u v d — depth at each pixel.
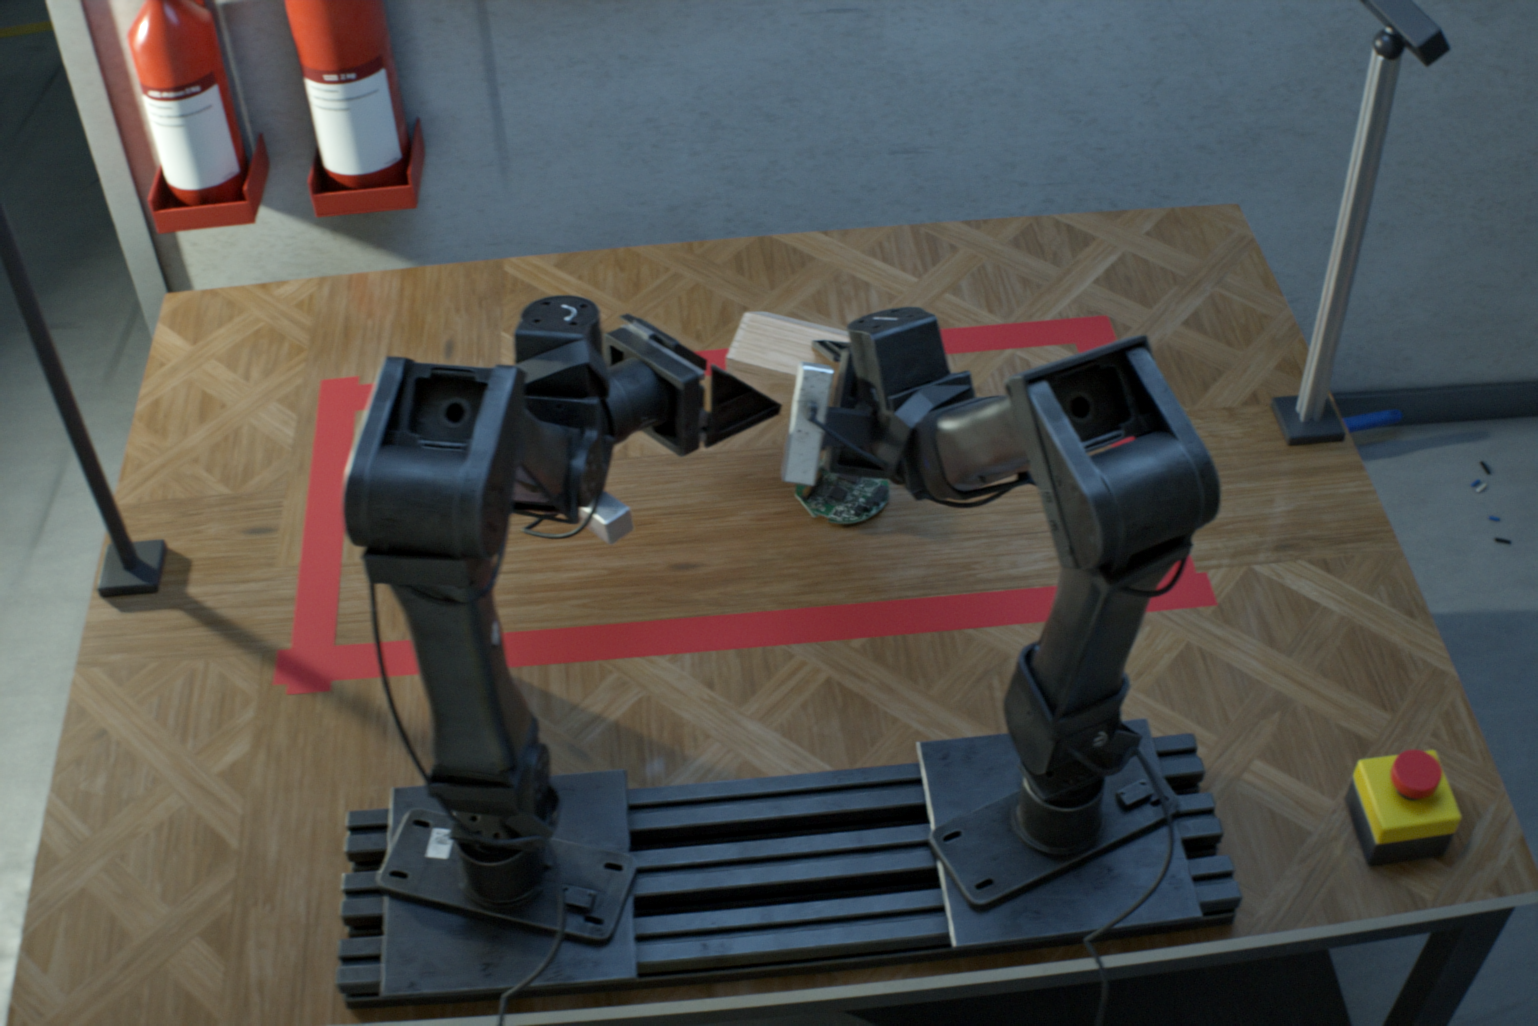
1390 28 1.336
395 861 1.285
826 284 1.842
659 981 1.257
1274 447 1.644
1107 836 1.278
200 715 1.461
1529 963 1.996
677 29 2.123
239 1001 1.263
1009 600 1.521
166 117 2.017
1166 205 2.363
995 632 1.496
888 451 1.281
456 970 1.229
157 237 2.283
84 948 1.296
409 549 1.020
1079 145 2.284
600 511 1.374
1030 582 1.535
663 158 2.260
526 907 1.254
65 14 2.015
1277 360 1.734
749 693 1.460
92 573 2.559
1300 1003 1.736
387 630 1.523
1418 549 2.493
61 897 1.330
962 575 1.544
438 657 1.094
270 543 1.604
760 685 1.465
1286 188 2.352
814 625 1.510
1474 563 2.468
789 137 2.249
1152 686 1.447
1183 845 1.299
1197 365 1.732
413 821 1.312
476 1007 1.258
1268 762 1.385
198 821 1.382
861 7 2.117
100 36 2.056
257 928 1.309
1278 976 1.761
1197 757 1.344
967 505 1.271
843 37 2.147
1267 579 1.526
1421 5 2.145
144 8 1.949
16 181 3.344
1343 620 1.488
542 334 1.271
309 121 2.176
